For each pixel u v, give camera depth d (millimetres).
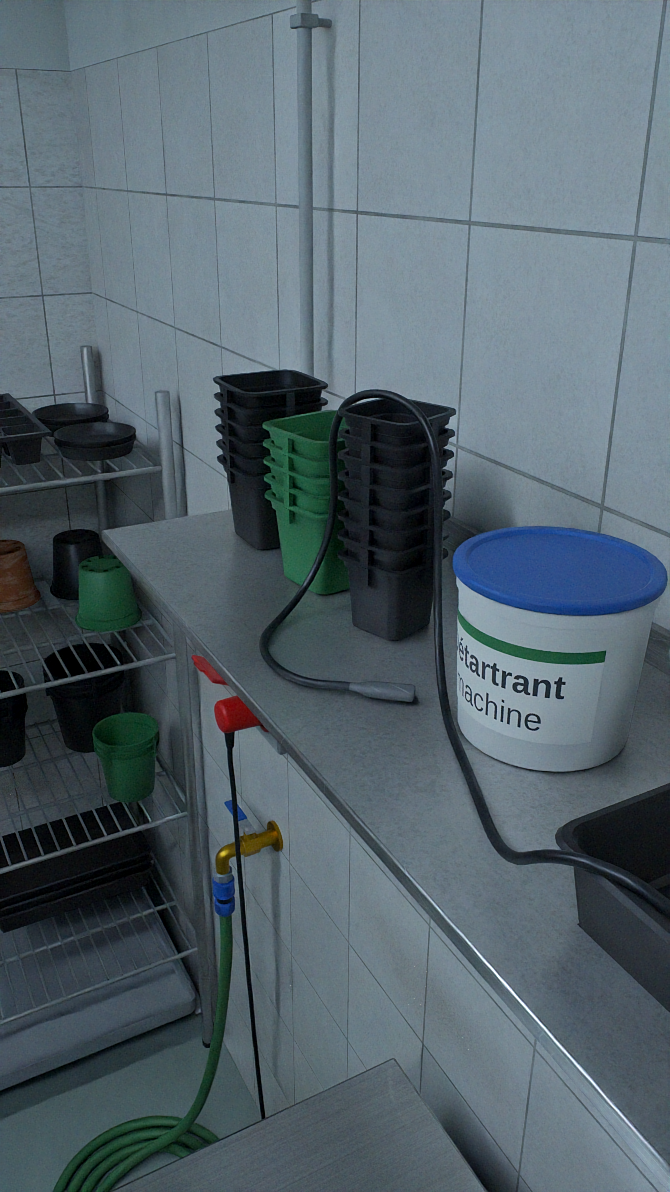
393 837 542
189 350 1519
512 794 580
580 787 586
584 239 719
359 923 1359
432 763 609
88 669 2165
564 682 568
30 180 1830
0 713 1986
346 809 569
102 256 1844
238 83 1183
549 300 766
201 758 1911
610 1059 409
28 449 1602
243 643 759
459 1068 1169
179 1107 2049
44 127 1808
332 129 1008
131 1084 2100
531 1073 1022
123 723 1979
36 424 1639
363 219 988
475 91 796
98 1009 2151
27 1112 2037
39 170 1831
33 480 2043
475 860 525
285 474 809
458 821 556
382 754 618
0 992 2194
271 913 1706
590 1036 420
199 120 1310
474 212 828
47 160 1831
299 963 1623
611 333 714
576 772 601
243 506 935
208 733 1835
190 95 1321
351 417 703
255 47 1125
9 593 1918
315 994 1582
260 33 1107
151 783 1956
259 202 1195
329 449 759
